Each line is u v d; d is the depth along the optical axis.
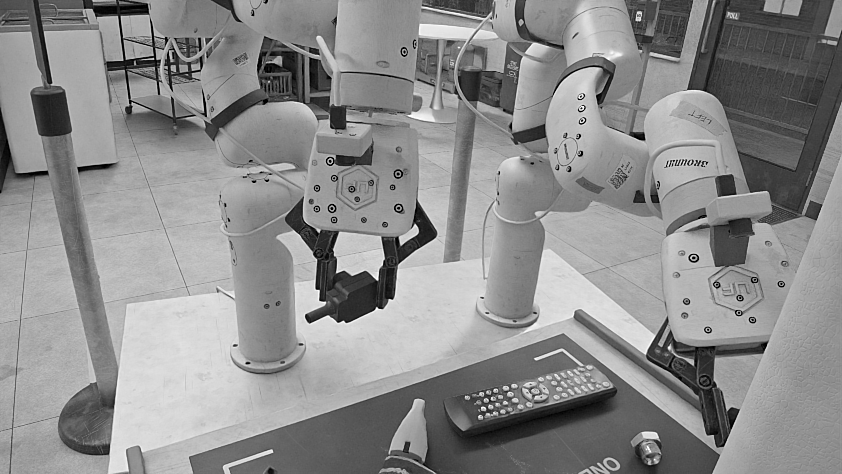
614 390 0.659
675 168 0.492
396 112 0.522
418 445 0.543
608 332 0.778
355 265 2.560
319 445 0.579
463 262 1.293
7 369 1.769
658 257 2.842
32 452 1.485
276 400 0.853
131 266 2.412
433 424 0.617
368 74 0.481
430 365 0.712
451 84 6.026
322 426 0.603
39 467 1.444
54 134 1.241
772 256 0.437
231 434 0.585
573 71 0.606
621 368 0.730
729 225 0.403
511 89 5.286
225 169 3.552
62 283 2.250
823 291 0.063
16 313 2.043
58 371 1.785
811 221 3.449
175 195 3.132
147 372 0.886
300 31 0.522
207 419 0.807
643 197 0.556
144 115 4.563
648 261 2.794
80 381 1.753
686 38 4.037
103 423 1.548
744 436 0.075
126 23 6.065
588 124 0.546
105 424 1.547
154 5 0.751
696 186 0.472
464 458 0.576
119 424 0.783
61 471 1.440
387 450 0.579
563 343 0.769
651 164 0.496
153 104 4.406
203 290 2.285
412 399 0.651
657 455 0.573
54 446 1.512
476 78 1.800
